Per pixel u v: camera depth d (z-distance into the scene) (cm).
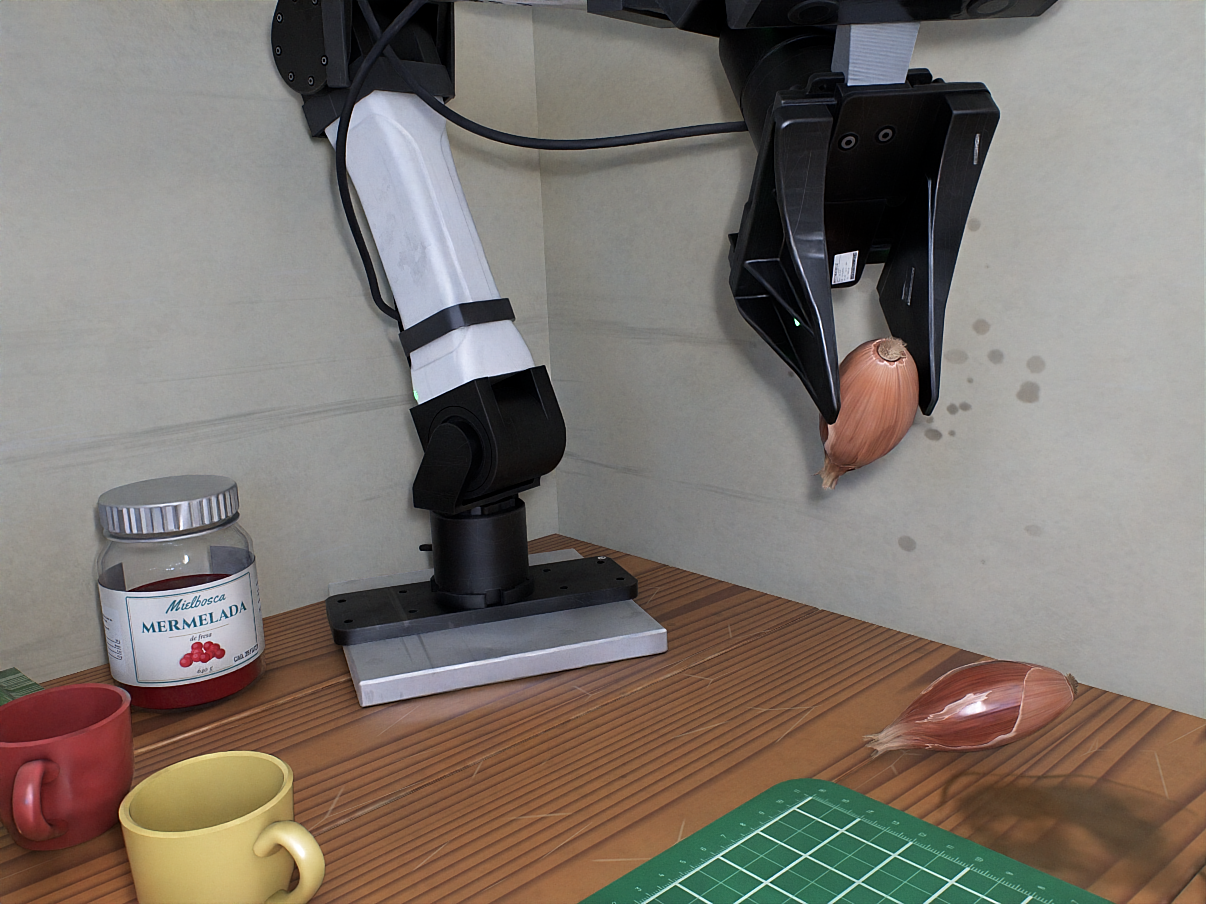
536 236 89.6
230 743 56.4
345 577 81.3
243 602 61.3
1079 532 60.2
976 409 63.5
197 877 38.2
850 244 46.9
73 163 65.1
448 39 69.7
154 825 41.9
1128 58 54.3
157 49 67.6
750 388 76.1
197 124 69.8
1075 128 56.7
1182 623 56.9
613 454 88.3
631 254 82.7
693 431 81.0
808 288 42.4
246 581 61.6
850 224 46.0
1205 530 55.3
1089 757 51.4
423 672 60.6
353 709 59.8
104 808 47.6
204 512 59.3
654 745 54.2
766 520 77.1
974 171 42.3
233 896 38.9
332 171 76.5
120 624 59.1
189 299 70.8
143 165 67.8
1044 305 59.5
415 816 48.6
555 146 53.5
